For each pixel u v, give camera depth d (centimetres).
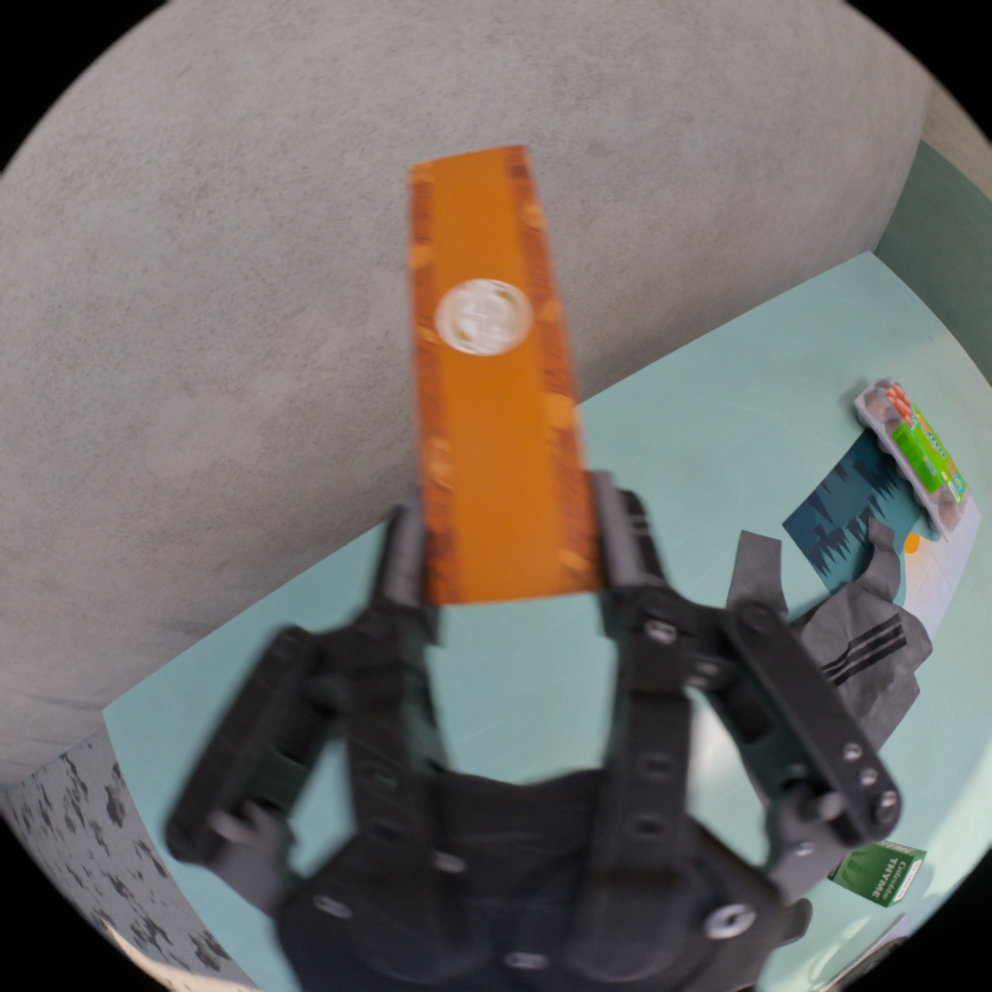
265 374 58.2
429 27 25.5
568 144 50.9
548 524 9.1
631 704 5.5
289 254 45.0
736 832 28.7
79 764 94.5
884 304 56.6
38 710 64.5
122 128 15.3
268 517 85.6
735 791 30.8
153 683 39.3
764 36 31.8
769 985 14.0
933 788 22.6
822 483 43.1
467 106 38.8
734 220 86.4
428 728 6.6
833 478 43.2
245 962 19.9
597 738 35.3
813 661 5.7
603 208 66.4
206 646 41.3
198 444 59.0
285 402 65.2
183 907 68.6
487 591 9.2
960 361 50.0
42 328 24.6
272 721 6.0
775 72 41.9
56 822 69.0
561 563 9.0
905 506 40.2
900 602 35.5
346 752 5.1
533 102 41.7
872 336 52.8
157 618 84.5
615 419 48.9
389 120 36.1
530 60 34.8
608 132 51.0
